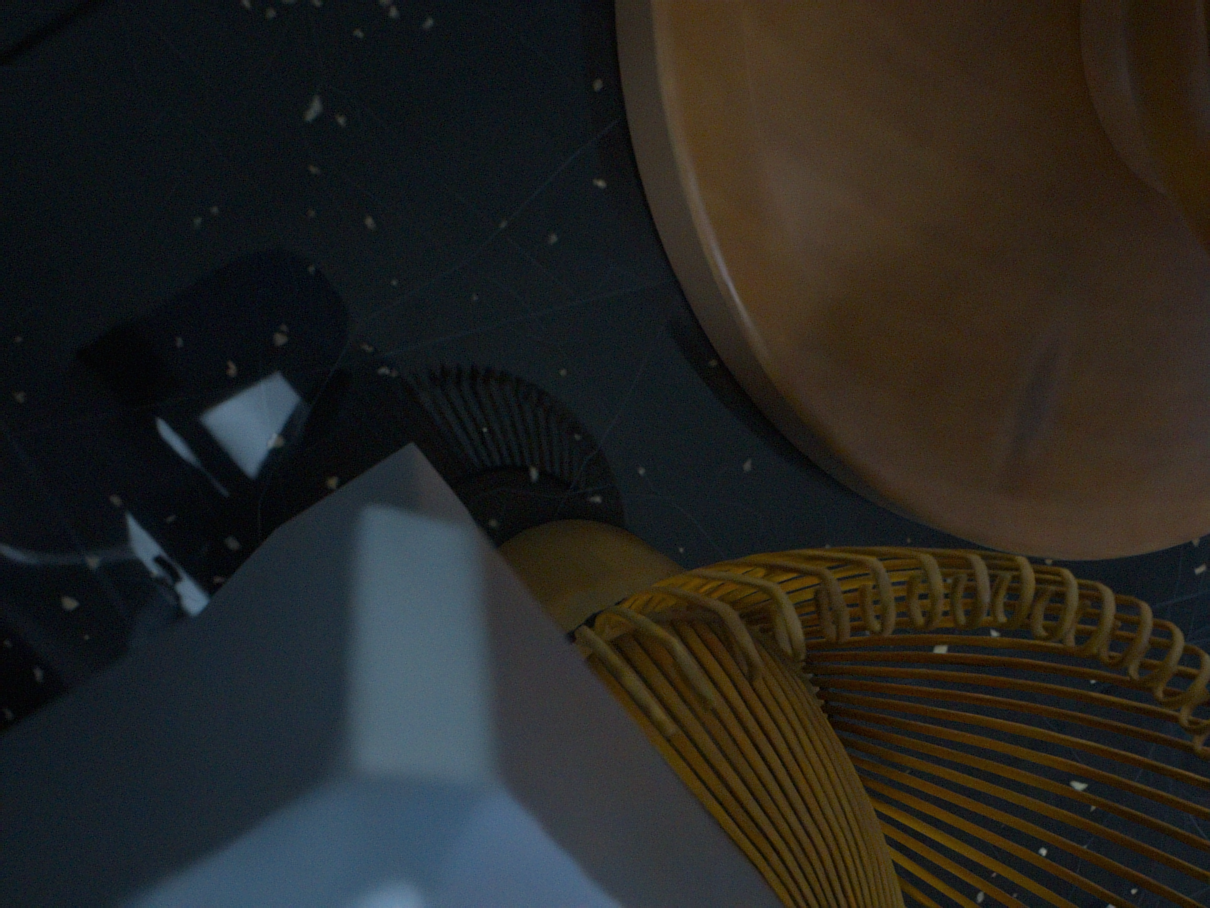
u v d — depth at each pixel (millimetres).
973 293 129
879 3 116
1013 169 123
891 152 122
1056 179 123
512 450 140
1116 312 133
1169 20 92
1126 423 142
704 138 120
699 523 150
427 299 132
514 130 129
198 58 118
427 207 129
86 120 117
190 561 133
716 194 122
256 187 123
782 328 129
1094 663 176
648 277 138
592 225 134
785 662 110
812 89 119
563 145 131
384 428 135
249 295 126
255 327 127
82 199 119
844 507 155
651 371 142
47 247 119
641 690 57
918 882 179
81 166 118
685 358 142
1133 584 174
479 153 128
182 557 132
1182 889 197
